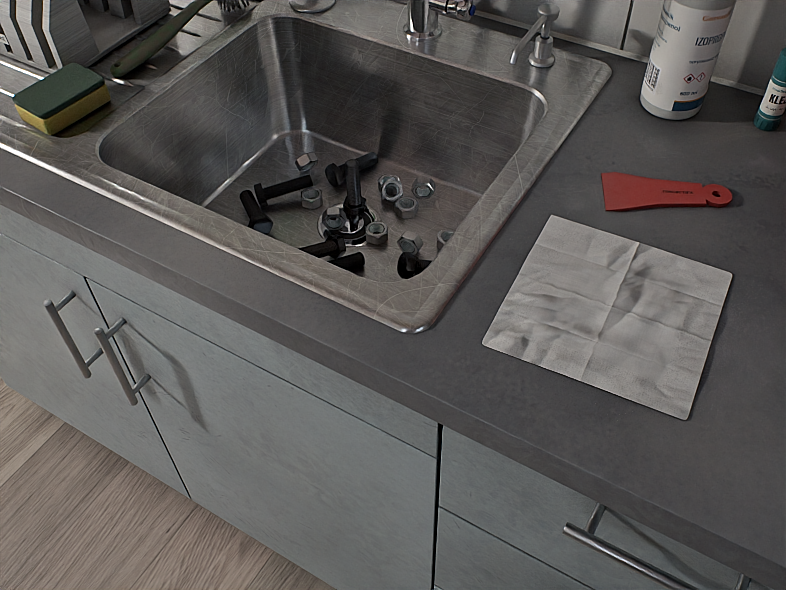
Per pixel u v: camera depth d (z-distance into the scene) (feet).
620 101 3.093
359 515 3.430
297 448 3.283
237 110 3.654
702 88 2.906
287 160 3.867
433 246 3.452
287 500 3.824
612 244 2.564
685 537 1.990
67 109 3.028
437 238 3.413
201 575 4.848
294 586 4.791
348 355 2.294
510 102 3.250
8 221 3.294
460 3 3.221
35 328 4.132
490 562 3.013
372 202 3.650
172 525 5.070
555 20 3.380
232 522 4.664
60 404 4.962
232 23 3.535
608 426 2.117
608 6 3.209
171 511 5.135
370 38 3.434
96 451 5.444
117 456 5.414
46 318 3.914
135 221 2.693
